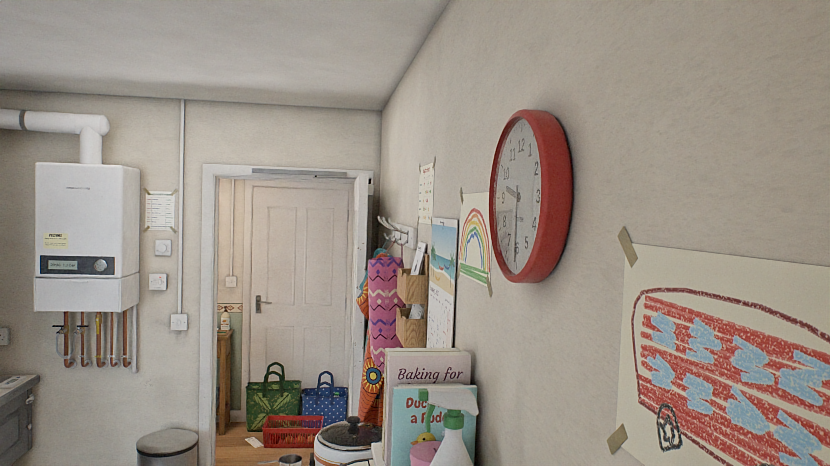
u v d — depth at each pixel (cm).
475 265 116.7
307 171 312.1
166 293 308.9
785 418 38.0
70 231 273.1
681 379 49.2
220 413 453.2
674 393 50.1
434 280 155.5
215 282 316.7
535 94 86.0
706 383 46.0
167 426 312.5
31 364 300.1
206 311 311.4
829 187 35.3
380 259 204.5
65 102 296.1
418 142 192.9
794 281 37.6
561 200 71.0
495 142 105.6
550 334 78.0
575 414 69.7
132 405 309.1
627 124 59.5
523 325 88.6
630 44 59.2
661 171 53.2
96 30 184.5
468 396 90.0
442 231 147.4
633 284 57.3
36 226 270.7
